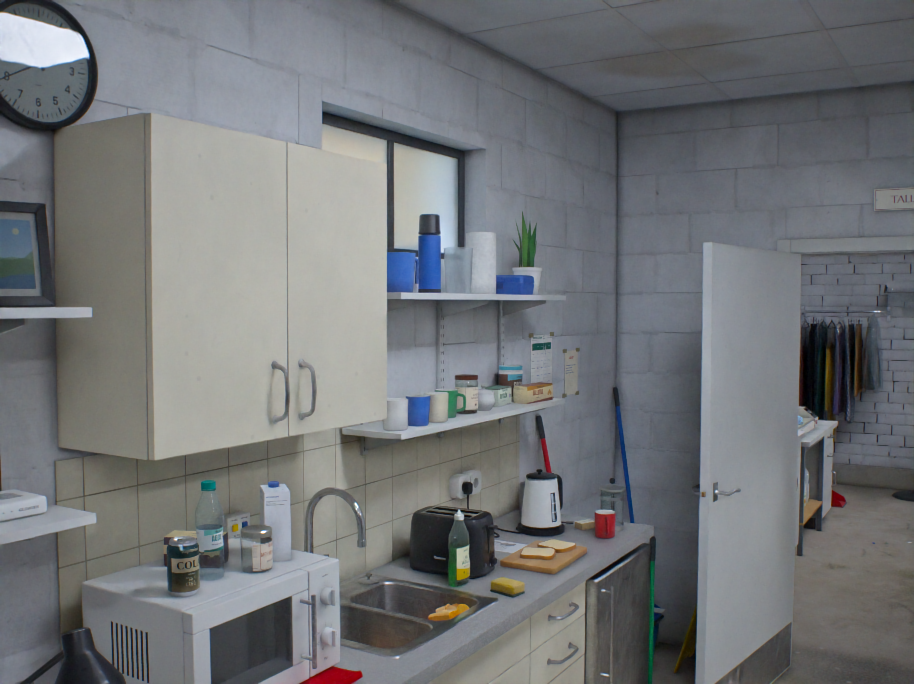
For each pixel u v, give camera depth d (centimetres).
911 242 399.9
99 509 204.8
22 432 188.6
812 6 298.9
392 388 304.3
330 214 224.5
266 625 193.3
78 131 188.4
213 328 192.1
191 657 174.9
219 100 234.4
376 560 297.4
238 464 242.6
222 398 194.7
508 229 372.1
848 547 650.2
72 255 190.7
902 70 378.8
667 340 463.0
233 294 196.9
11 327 163.8
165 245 180.4
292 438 261.0
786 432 416.3
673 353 461.5
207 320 190.5
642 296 469.1
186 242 185.1
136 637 183.4
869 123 408.3
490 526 287.6
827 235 420.0
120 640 186.3
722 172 444.9
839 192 416.5
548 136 402.5
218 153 192.0
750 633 389.7
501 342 365.6
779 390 407.3
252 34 243.7
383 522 300.4
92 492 203.1
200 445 189.6
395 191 322.2
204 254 189.4
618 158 473.5
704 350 349.3
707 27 324.3
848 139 413.4
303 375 217.2
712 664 358.5
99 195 185.3
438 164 345.9
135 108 211.8
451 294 289.3
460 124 337.9
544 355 403.3
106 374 186.0
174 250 182.4
